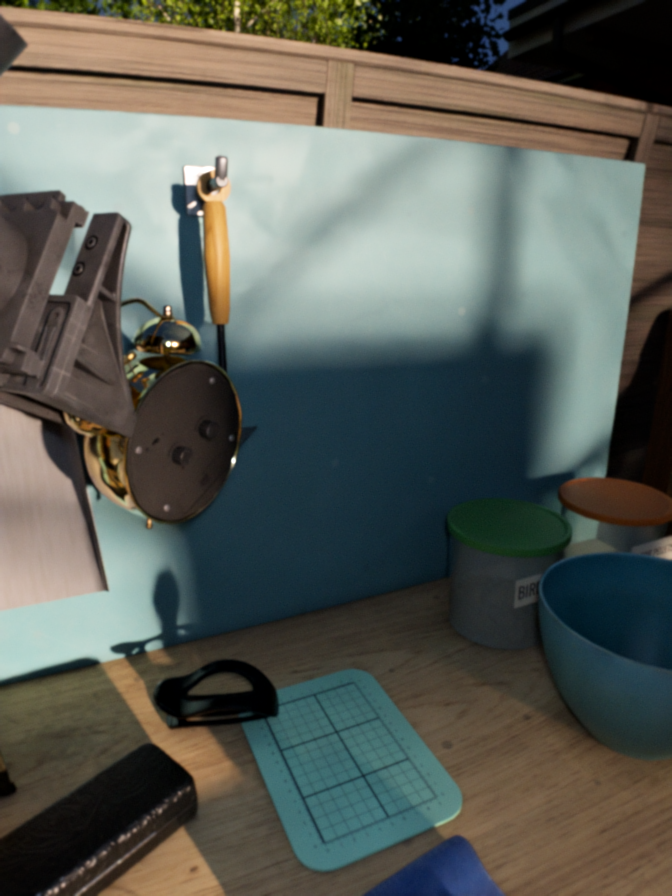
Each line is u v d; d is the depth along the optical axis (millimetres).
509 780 441
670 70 4085
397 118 818
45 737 482
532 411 717
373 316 593
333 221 549
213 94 712
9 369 262
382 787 433
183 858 381
